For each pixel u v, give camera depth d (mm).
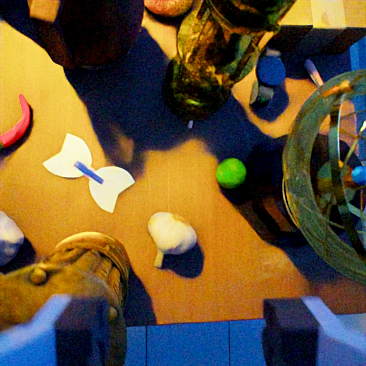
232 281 434
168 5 433
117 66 439
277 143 457
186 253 428
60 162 410
